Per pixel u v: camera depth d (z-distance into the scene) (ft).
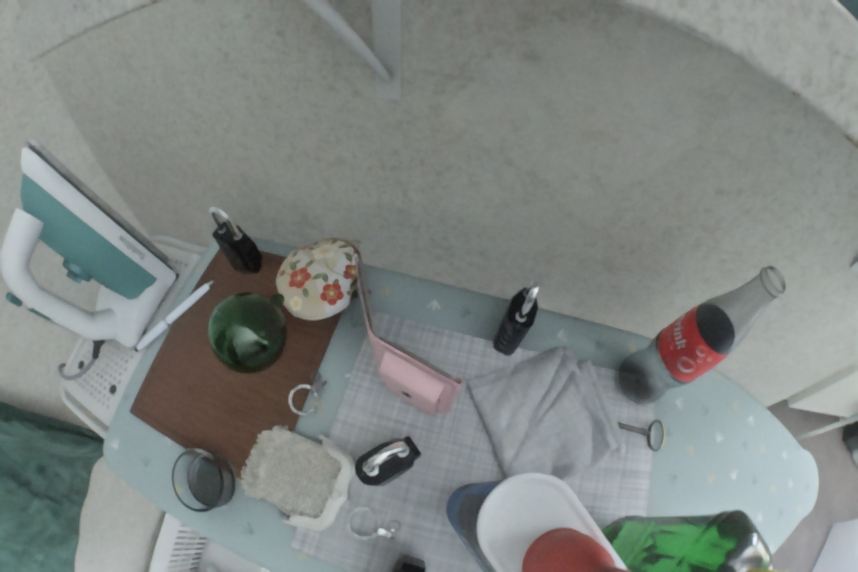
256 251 1.224
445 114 0.845
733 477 0.880
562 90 0.694
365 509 0.880
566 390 1.081
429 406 0.898
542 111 0.757
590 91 0.670
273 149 1.094
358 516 0.877
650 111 0.649
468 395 1.087
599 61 0.603
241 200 1.386
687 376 0.797
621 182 0.843
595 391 1.084
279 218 1.427
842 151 0.420
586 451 0.967
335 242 1.277
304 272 1.166
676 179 0.763
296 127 0.994
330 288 1.120
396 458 0.793
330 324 1.201
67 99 0.999
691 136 0.649
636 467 0.943
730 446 0.949
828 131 0.416
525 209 1.040
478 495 0.562
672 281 1.072
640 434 1.003
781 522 0.730
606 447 0.963
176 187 1.423
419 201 1.141
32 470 0.965
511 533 0.436
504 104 0.774
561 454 0.968
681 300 1.133
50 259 1.225
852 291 0.688
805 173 0.538
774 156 0.563
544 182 0.934
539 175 0.920
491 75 0.719
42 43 0.173
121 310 1.160
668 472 0.926
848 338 0.857
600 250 1.078
